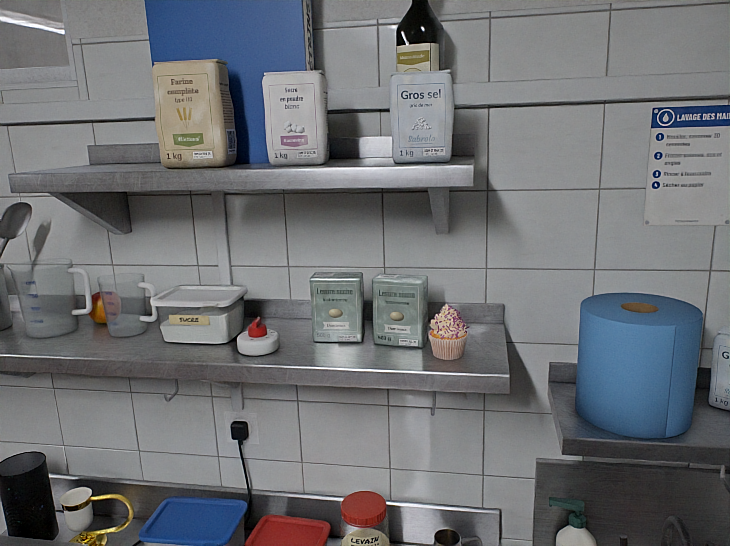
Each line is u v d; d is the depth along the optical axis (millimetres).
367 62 1120
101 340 1172
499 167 1124
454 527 1309
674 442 964
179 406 1384
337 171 938
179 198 1255
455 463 1294
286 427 1347
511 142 1110
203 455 1408
